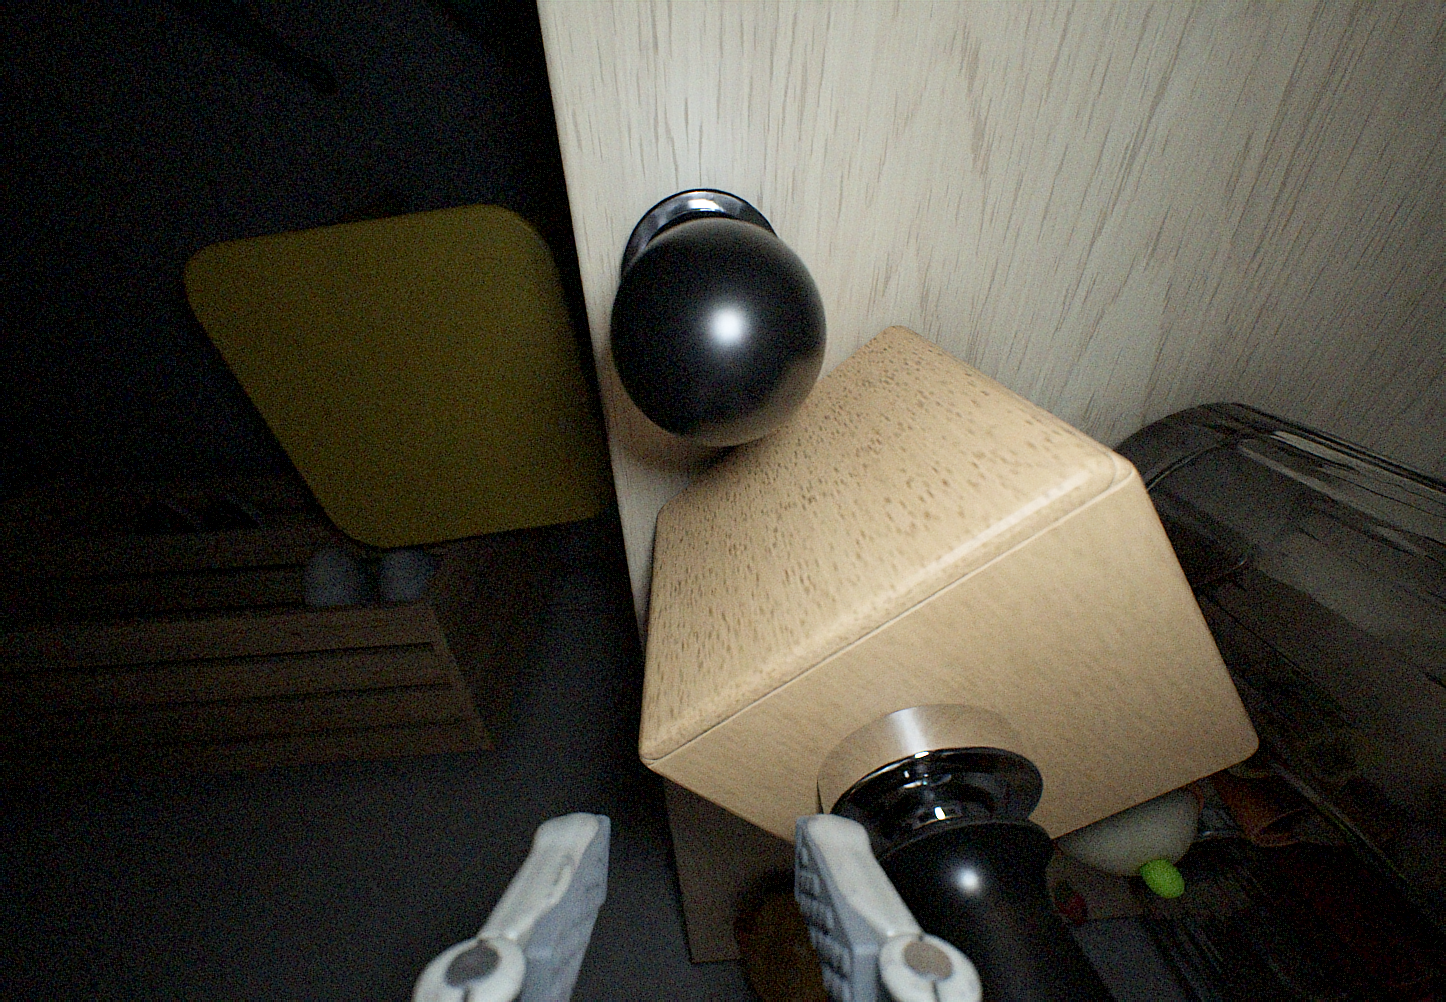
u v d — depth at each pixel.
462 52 0.680
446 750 0.763
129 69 0.664
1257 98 0.150
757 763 0.123
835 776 0.117
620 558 1.145
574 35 0.131
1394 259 0.179
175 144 0.707
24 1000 0.555
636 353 0.084
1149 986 0.547
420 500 0.516
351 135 0.717
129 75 0.667
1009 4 0.135
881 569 0.103
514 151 0.741
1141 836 0.224
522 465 0.504
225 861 0.668
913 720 0.113
